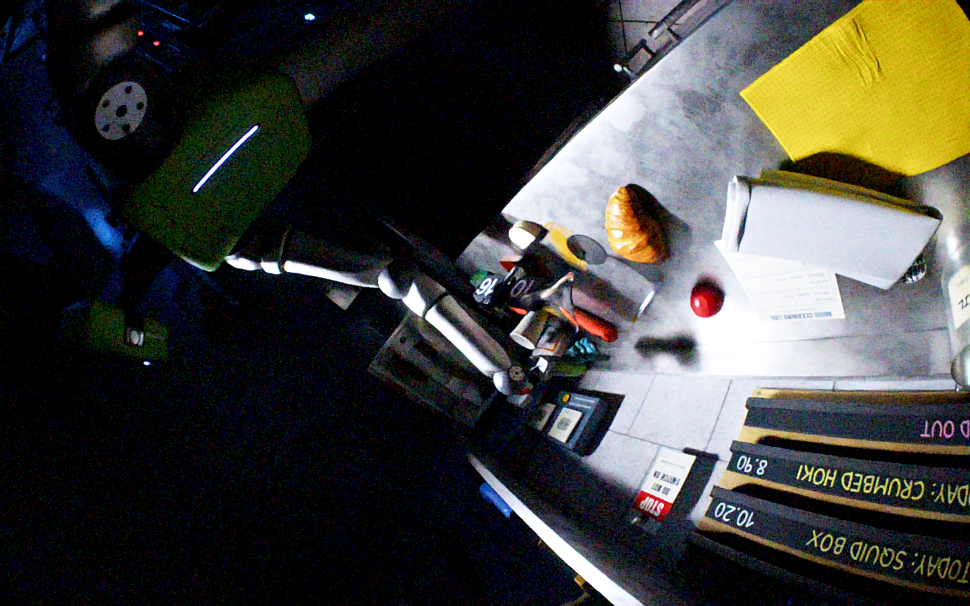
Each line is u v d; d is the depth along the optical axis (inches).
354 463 61.19
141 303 46.80
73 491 24.29
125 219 8.50
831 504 8.46
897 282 7.33
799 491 10.50
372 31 16.20
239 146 12.45
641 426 24.79
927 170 3.46
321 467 58.75
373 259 25.41
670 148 11.94
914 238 4.74
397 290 26.47
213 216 13.79
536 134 56.33
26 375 25.04
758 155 9.28
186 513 45.61
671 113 10.44
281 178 17.86
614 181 15.73
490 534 30.80
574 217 20.29
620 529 19.45
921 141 3.12
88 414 37.72
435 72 46.52
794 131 7.27
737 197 8.66
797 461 10.73
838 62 4.03
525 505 18.70
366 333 64.69
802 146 7.44
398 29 17.68
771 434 14.08
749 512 11.49
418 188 70.80
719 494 13.62
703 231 14.65
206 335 49.73
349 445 61.29
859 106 4.52
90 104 3.81
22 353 23.21
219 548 47.18
